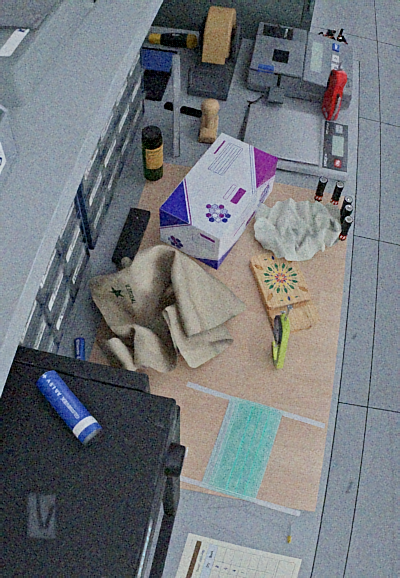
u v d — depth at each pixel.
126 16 0.467
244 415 0.781
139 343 0.769
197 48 1.162
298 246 0.914
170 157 1.005
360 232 1.987
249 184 0.874
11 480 0.327
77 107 0.408
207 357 0.801
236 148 0.910
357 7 2.712
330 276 0.894
